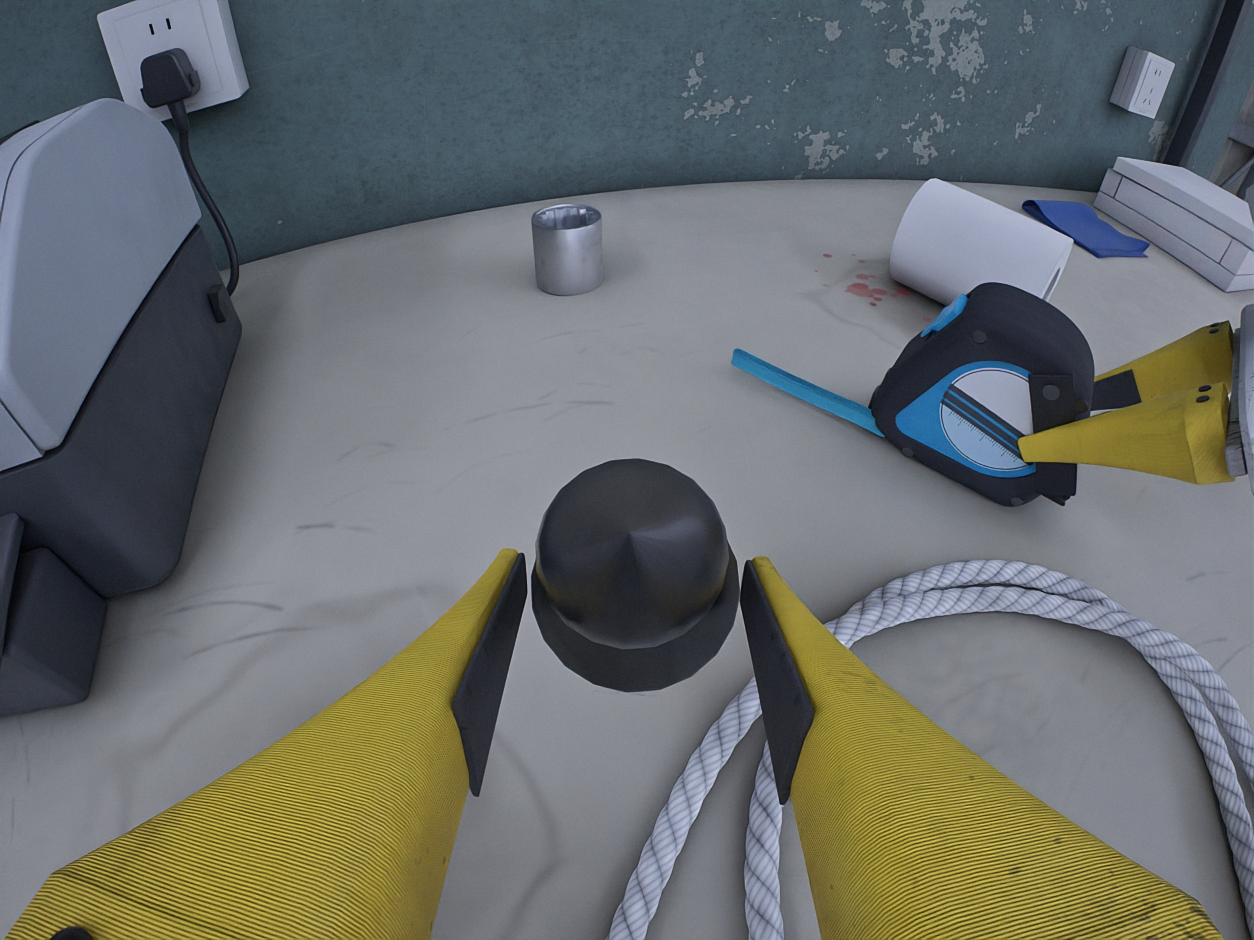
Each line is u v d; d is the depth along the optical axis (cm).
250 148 35.8
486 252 40.1
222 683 17.7
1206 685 16.0
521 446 26.3
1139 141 63.6
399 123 39.3
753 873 13.8
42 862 11.9
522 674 18.9
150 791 14.5
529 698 18.3
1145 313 40.1
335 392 29.0
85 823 13.3
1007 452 22.3
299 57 32.6
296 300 36.1
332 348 31.8
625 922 12.9
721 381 29.9
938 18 44.6
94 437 15.6
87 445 15.1
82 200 15.4
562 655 10.2
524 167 45.7
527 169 46.0
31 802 13.2
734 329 33.3
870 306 36.1
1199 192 50.0
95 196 16.2
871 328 34.2
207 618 19.4
